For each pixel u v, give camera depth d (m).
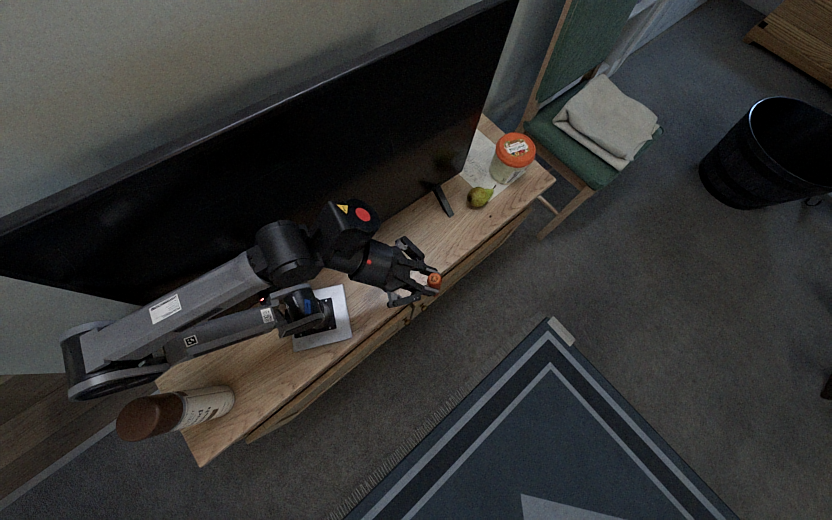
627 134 1.080
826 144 1.472
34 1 0.295
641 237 1.507
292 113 0.343
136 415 0.440
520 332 1.295
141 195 0.306
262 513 1.021
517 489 1.087
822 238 1.575
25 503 0.992
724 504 1.111
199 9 0.380
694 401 1.241
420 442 1.121
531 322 1.317
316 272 0.387
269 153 0.366
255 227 0.458
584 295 1.377
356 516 1.030
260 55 0.469
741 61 2.062
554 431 1.163
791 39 1.974
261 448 1.088
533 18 0.886
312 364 0.679
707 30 2.165
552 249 1.452
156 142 0.465
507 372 1.230
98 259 0.331
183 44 0.396
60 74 0.344
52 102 0.357
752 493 1.135
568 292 1.378
